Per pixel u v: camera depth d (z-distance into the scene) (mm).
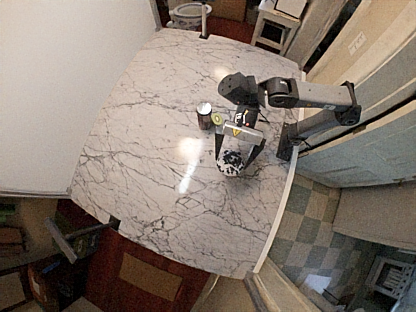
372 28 224
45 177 467
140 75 793
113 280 1222
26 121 317
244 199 645
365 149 559
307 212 1412
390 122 318
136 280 1235
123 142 704
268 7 1170
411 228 325
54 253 947
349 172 890
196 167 677
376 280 798
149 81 781
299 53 1413
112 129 720
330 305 729
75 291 989
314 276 1201
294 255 1304
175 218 628
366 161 640
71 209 1145
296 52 1423
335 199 1429
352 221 1046
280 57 828
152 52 836
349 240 1287
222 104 744
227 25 2035
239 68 798
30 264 537
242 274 564
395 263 639
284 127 707
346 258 1224
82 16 350
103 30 504
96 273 1226
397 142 357
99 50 552
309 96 305
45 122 415
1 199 391
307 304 312
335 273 1185
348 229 1052
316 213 1404
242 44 847
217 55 821
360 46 316
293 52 1445
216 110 737
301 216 1405
